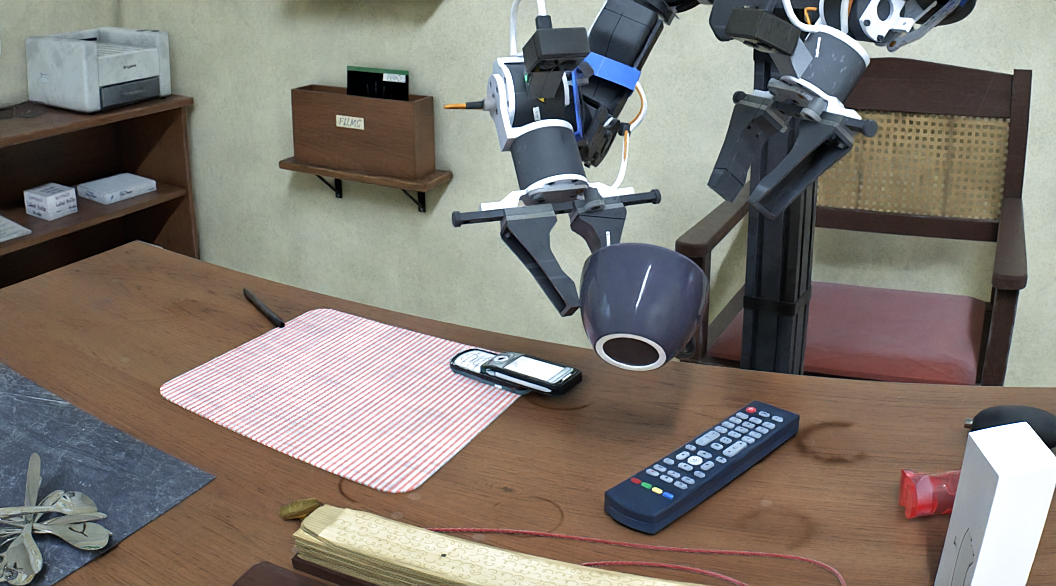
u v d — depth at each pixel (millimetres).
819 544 564
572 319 2251
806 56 717
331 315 957
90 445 601
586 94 908
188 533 518
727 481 648
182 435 656
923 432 720
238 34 2522
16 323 798
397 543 506
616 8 999
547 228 700
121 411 673
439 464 669
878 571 525
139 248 1100
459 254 2338
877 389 811
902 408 768
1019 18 1881
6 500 486
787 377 849
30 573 398
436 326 958
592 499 634
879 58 1853
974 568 442
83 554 455
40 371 708
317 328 918
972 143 1772
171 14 2610
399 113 2218
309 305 985
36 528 446
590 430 746
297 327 914
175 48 2613
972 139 1772
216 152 2586
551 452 705
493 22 2259
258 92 2512
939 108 1795
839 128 668
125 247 1095
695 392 822
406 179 2219
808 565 539
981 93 1762
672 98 2133
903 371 1399
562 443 721
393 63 2357
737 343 1529
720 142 2105
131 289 957
